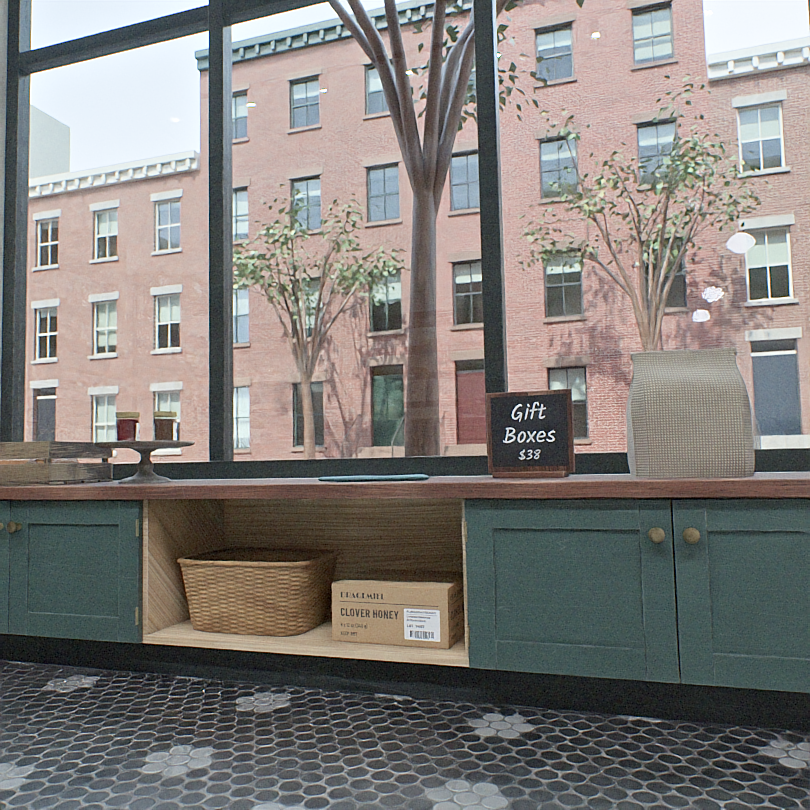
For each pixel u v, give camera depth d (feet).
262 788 3.854
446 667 5.211
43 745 4.514
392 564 6.514
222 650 5.806
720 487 4.464
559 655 4.774
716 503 4.526
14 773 4.110
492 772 3.988
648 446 5.088
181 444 6.589
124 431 6.650
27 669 6.215
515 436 5.798
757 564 4.451
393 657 5.214
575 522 4.795
